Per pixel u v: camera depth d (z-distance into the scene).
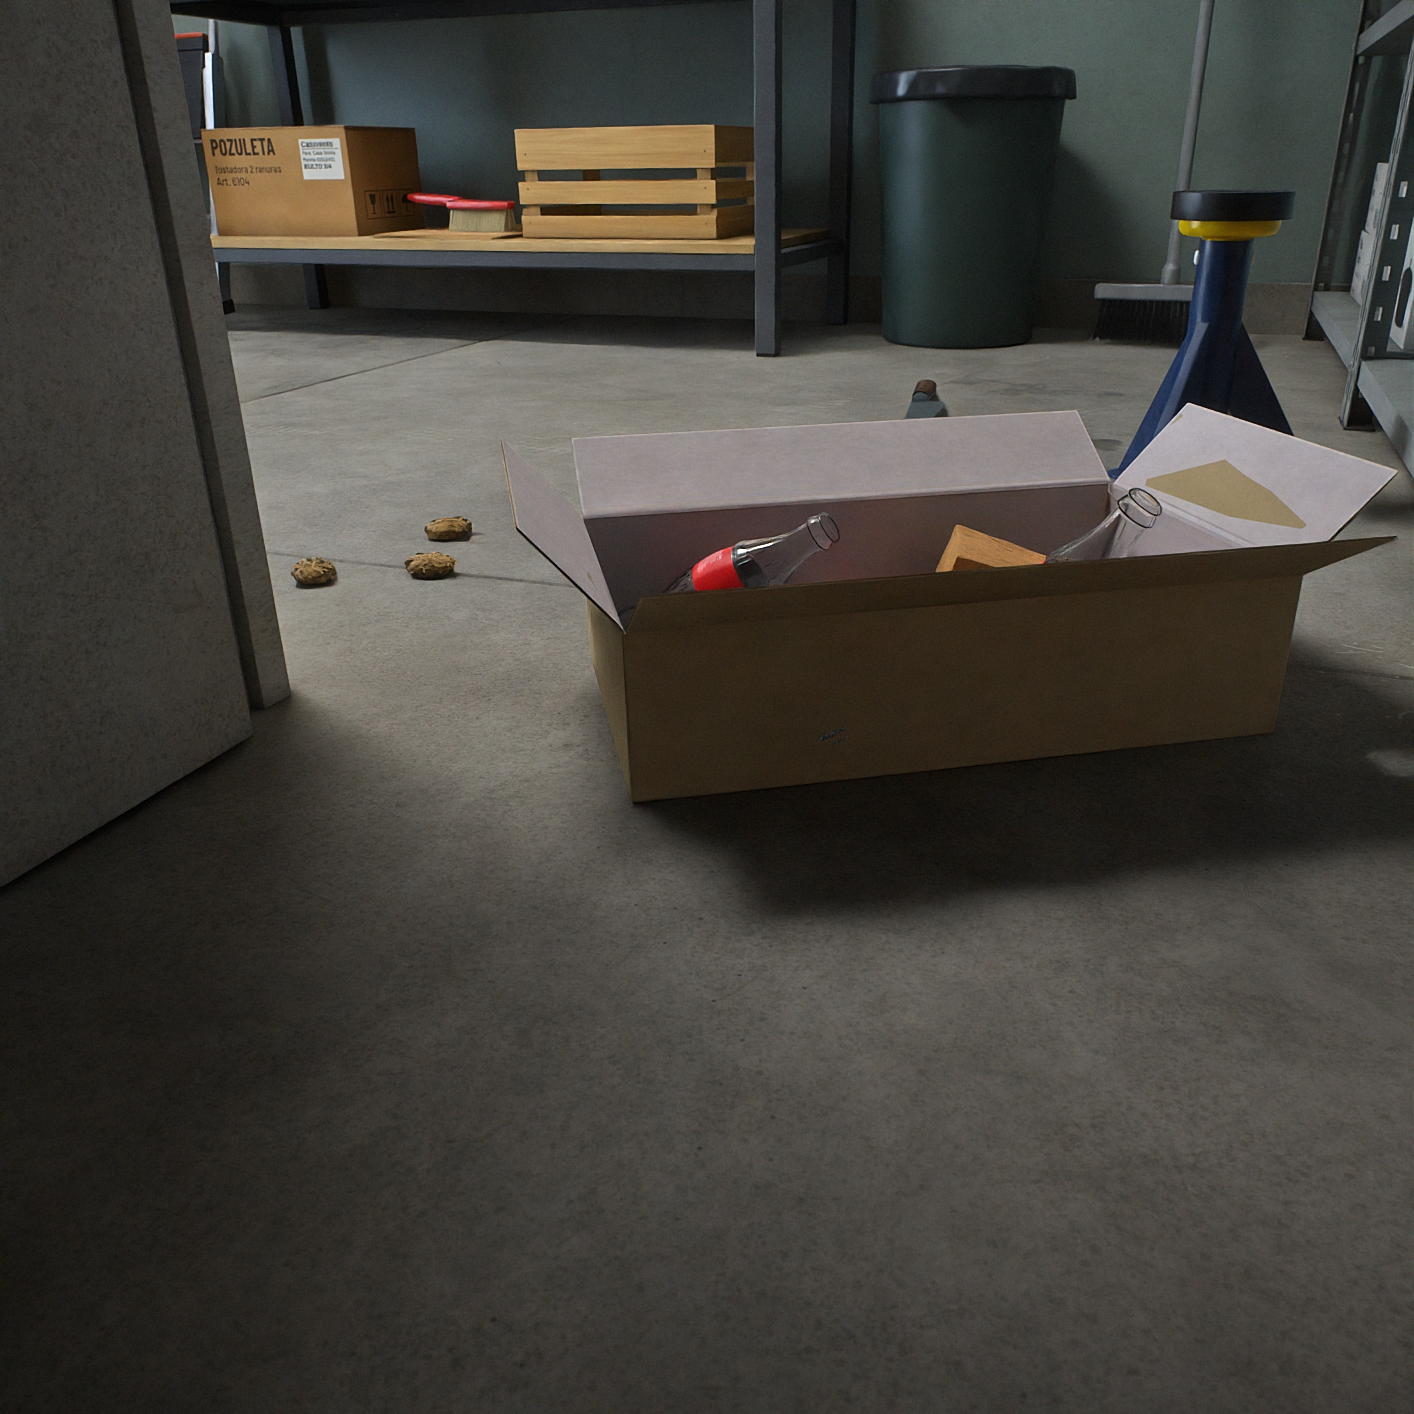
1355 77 2.230
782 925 0.589
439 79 2.881
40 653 0.617
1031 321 2.396
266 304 3.285
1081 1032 0.514
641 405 1.851
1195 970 0.553
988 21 2.442
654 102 2.730
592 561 0.748
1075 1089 0.483
